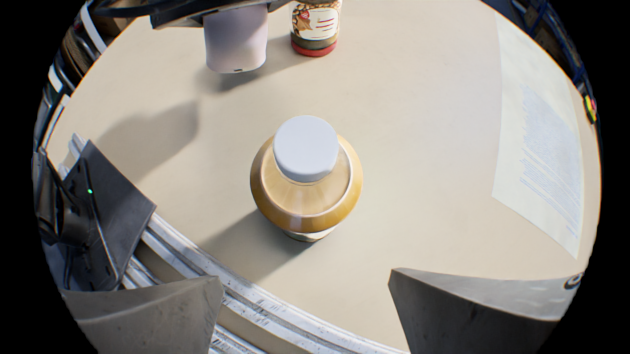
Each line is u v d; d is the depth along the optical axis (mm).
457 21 416
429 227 263
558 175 297
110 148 281
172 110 305
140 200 223
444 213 269
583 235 253
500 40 414
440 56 364
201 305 69
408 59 354
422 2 430
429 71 348
